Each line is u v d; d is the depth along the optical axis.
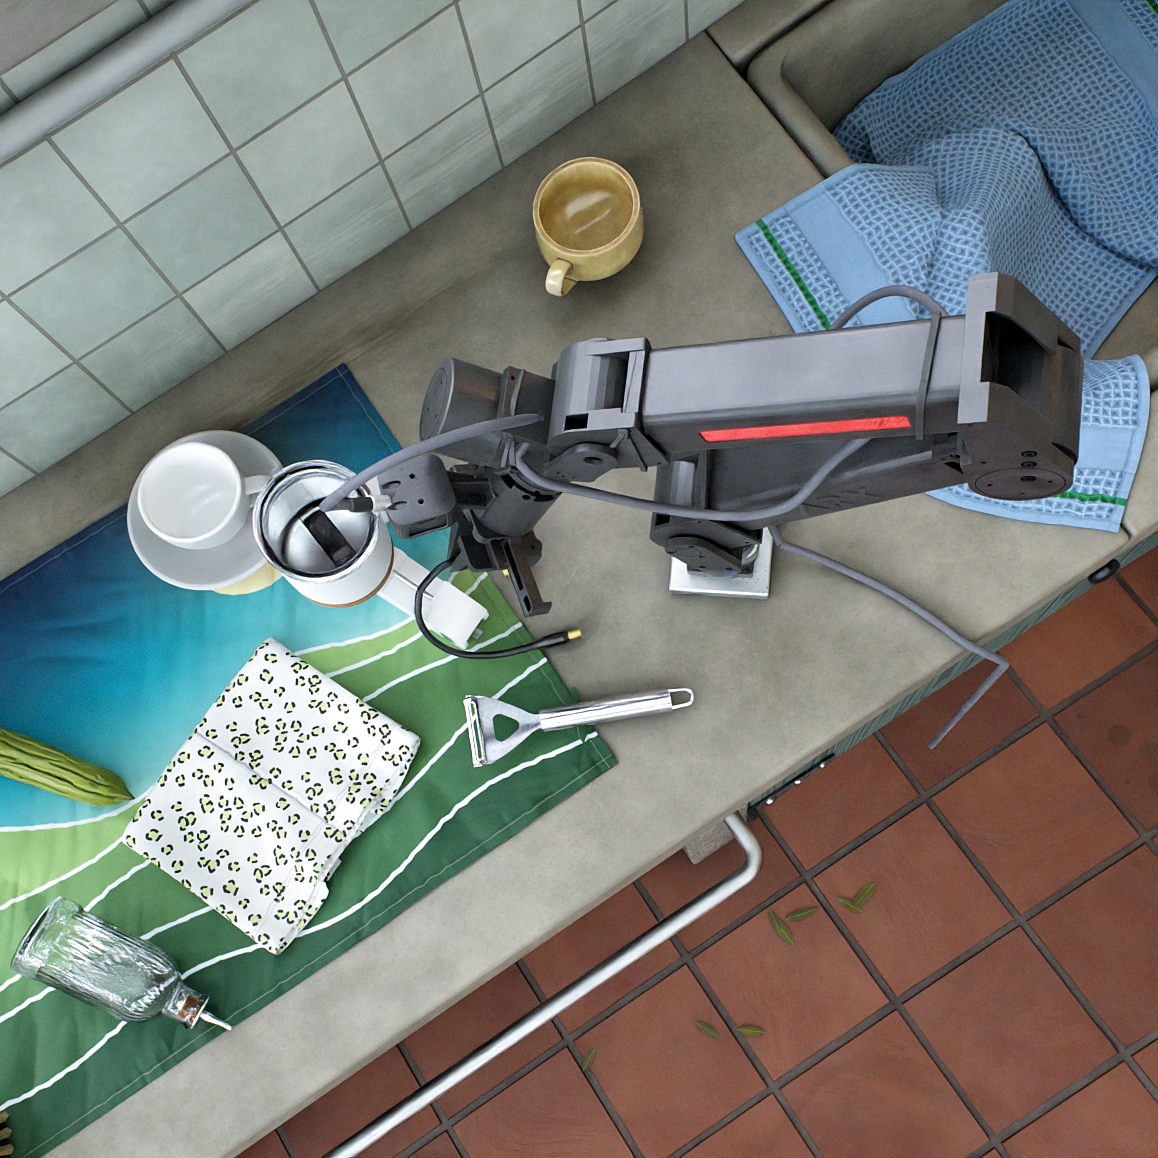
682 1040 1.747
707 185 1.138
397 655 1.073
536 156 1.165
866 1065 1.712
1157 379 1.054
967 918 1.738
